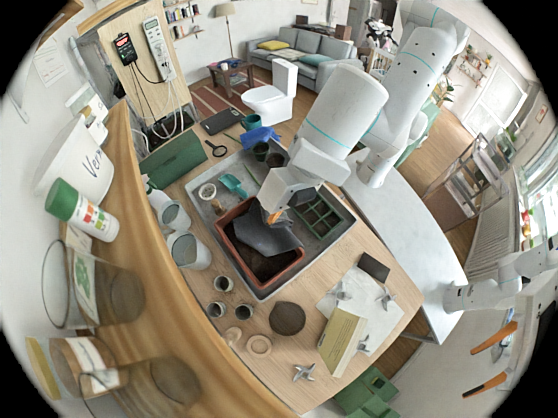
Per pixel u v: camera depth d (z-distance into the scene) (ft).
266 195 1.131
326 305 1.752
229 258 1.867
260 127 2.534
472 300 1.221
